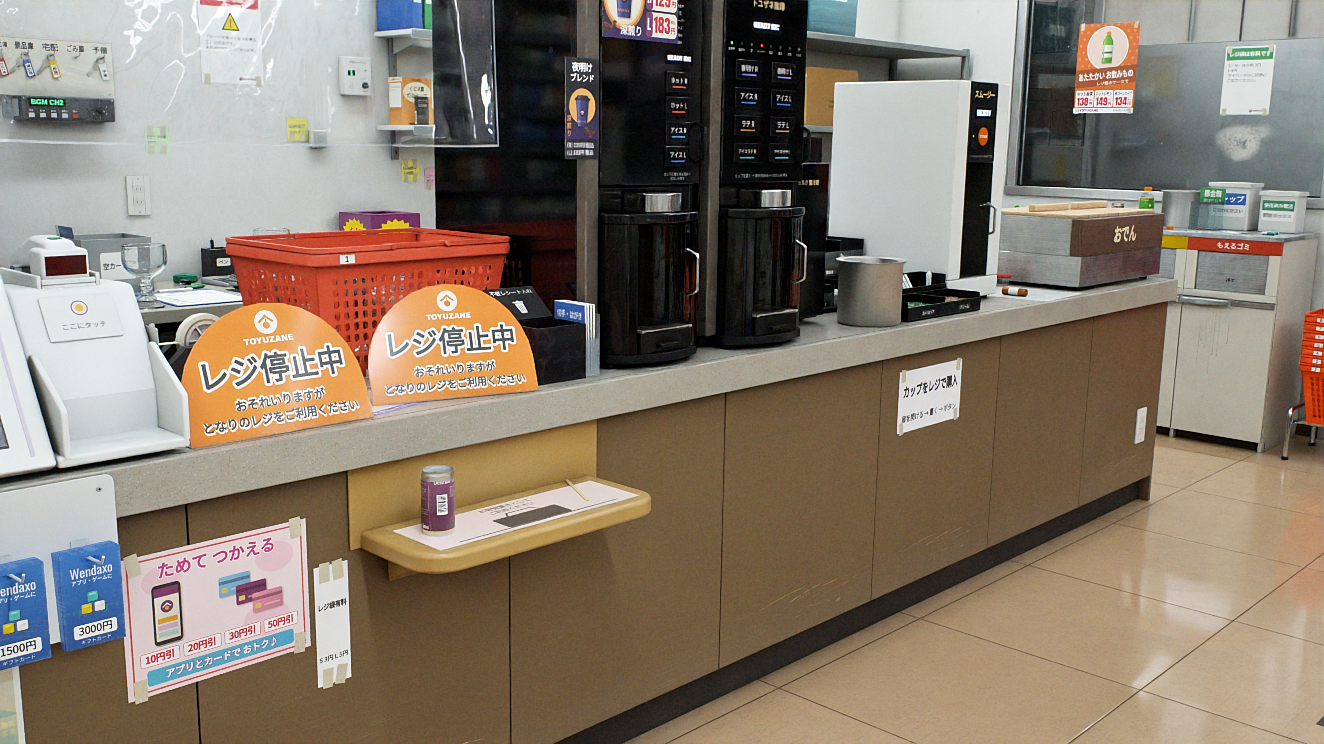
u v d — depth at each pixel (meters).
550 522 2.011
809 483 2.842
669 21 2.401
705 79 2.526
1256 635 3.171
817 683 2.846
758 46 2.606
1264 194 5.180
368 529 1.964
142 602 1.712
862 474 2.999
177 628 1.756
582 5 2.251
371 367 2.036
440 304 2.107
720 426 2.578
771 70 2.646
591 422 2.292
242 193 4.004
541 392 2.164
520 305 2.325
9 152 3.480
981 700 2.773
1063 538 3.930
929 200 3.412
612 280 2.351
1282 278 4.966
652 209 2.365
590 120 2.288
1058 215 3.828
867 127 3.524
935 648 3.055
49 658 1.631
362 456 1.910
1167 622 3.248
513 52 2.403
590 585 2.361
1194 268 5.158
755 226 2.685
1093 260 3.842
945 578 3.447
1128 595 3.440
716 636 2.669
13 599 1.521
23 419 1.580
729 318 2.621
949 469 3.306
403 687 2.067
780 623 2.837
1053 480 3.784
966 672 2.919
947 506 3.327
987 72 6.239
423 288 2.096
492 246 2.400
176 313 3.246
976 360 3.329
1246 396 5.076
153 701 1.746
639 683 2.506
